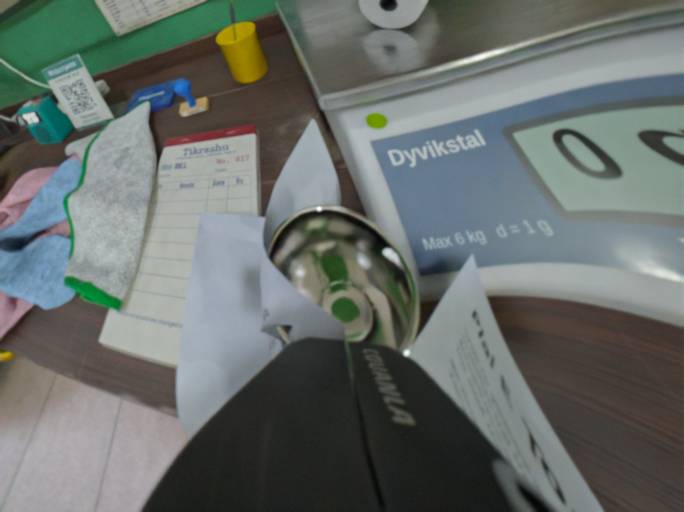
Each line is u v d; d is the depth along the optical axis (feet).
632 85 0.326
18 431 1.950
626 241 0.267
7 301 0.656
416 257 0.356
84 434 1.784
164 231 0.719
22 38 1.984
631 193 0.280
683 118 0.295
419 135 0.446
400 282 0.223
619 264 0.262
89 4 1.727
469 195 0.363
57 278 0.698
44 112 1.485
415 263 0.354
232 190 0.751
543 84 0.383
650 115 0.305
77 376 0.468
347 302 0.351
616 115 0.317
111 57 1.962
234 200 0.719
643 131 0.300
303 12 0.925
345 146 0.567
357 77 0.521
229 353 0.411
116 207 0.756
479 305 0.261
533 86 0.390
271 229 0.329
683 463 0.246
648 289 0.253
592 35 0.355
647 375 0.269
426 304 0.373
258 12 1.599
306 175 0.449
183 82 1.156
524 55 0.396
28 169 1.440
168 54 1.809
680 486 0.241
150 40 1.825
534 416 0.228
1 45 2.064
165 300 0.548
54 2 1.755
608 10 0.351
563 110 0.349
